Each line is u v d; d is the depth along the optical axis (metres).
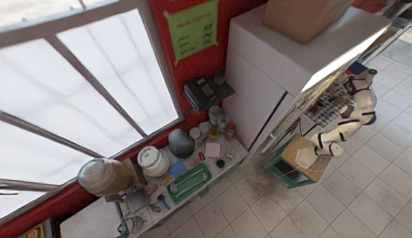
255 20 0.845
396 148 2.337
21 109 0.725
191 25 0.806
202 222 1.965
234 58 1.005
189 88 1.029
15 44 0.558
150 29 0.759
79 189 1.301
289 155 1.702
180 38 0.823
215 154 1.540
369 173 2.179
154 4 0.648
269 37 0.766
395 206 1.988
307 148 1.613
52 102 0.772
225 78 1.234
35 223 1.303
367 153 2.314
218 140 1.626
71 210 1.477
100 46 0.713
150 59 0.898
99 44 0.706
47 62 0.653
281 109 0.884
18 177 0.983
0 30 0.527
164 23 0.723
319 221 1.927
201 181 1.427
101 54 0.738
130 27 0.726
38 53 0.620
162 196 1.376
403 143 2.370
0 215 1.112
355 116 1.202
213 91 1.084
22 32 0.547
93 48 0.704
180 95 1.164
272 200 2.054
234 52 0.974
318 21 0.637
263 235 1.876
